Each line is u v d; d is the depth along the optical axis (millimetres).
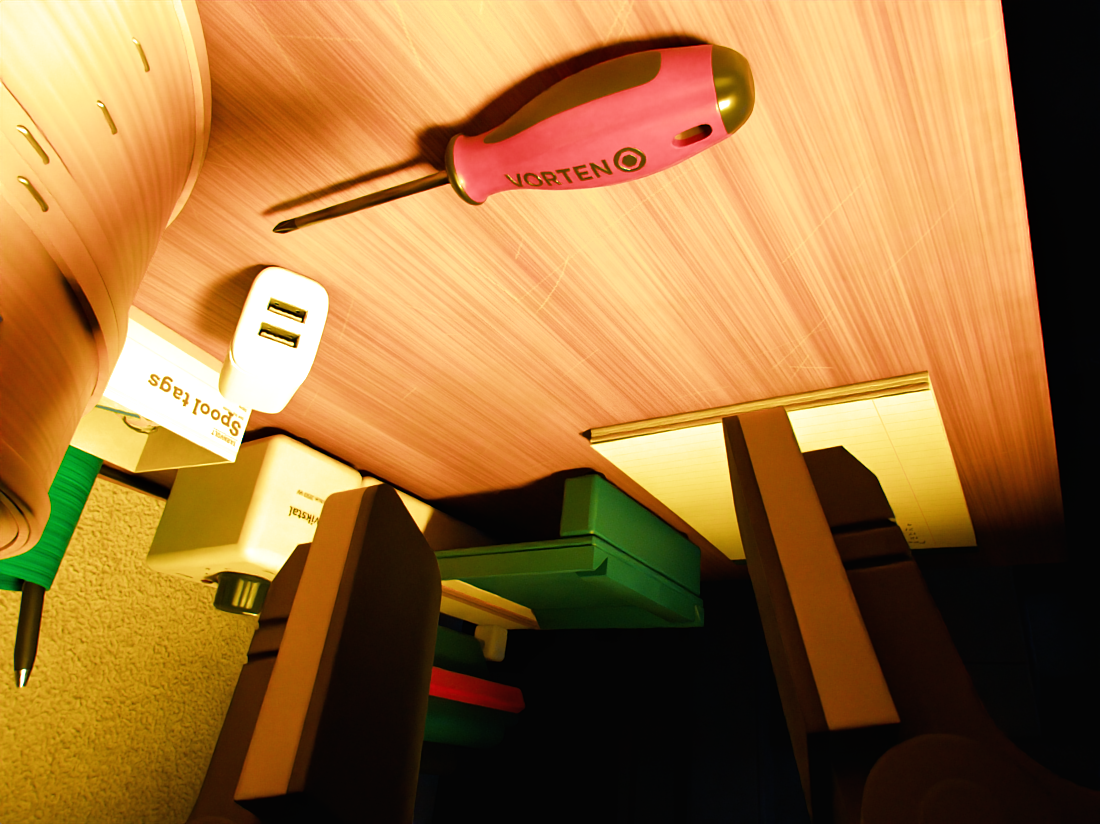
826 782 59
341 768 66
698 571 471
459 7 161
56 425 145
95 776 507
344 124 195
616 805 1537
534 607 518
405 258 245
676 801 1665
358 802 68
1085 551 1442
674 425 324
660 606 418
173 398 302
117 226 150
